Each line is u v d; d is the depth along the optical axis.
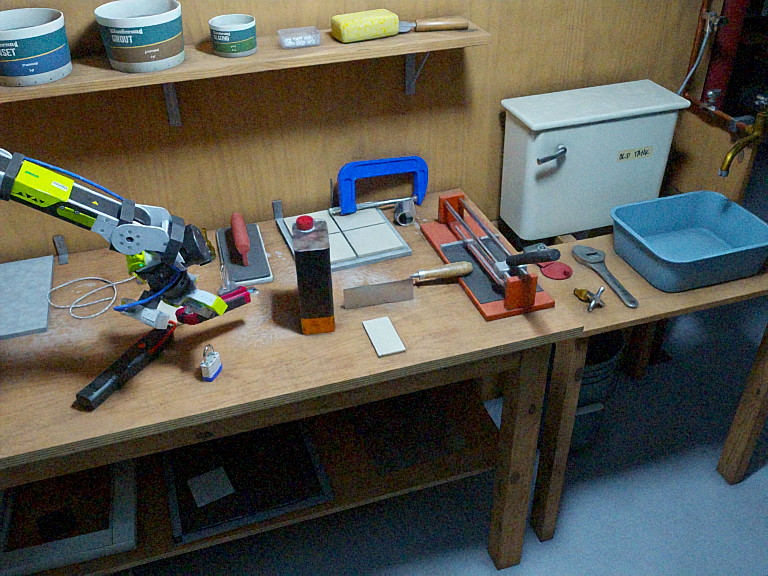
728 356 2.550
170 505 1.657
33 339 1.422
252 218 1.775
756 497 2.054
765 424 2.282
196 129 1.615
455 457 1.767
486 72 1.753
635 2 1.773
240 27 1.397
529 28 1.725
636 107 1.707
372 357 1.356
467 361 1.374
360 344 1.388
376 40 1.502
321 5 1.552
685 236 1.831
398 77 1.692
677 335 2.651
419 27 1.533
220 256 1.640
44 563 1.524
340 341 1.396
